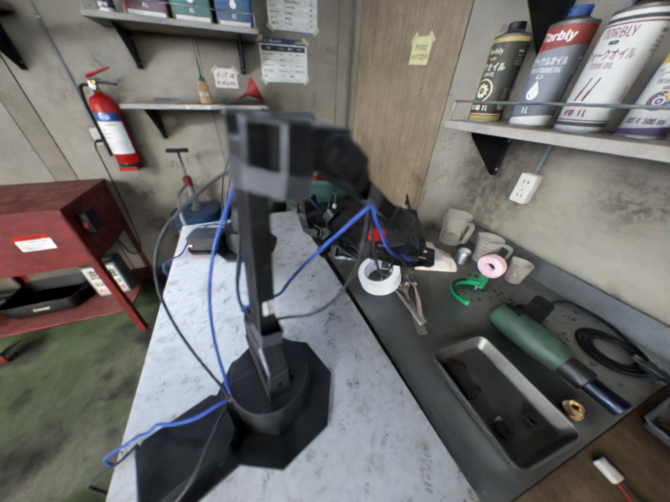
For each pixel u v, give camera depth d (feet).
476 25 2.457
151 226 5.417
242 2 3.595
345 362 1.506
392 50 3.731
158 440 1.010
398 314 1.910
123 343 4.573
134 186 4.859
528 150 2.216
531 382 1.378
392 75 3.838
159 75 4.073
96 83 3.661
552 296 2.133
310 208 2.321
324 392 1.324
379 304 1.998
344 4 4.413
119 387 3.892
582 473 1.115
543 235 2.226
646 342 1.696
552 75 1.658
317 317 1.808
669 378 1.454
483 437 1.225
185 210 5.000
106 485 2.922
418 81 3.339
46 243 3.368
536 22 1.772
